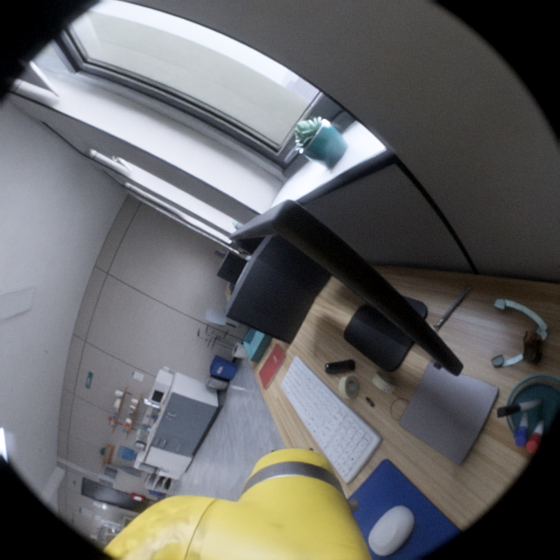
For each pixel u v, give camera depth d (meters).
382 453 0.300
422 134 0.166
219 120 0.635
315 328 0.740
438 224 0.285
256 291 0.764
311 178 0.467
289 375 0.699
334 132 0.322
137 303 2.956
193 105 0.601
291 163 0.678
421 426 0.262
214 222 1.694
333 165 0.365
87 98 0.535
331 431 0.417
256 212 0.815
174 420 2.715
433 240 0.334
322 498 0.073
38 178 1.014
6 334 1.118
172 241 3.024
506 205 0.157
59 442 2.544
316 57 0.143
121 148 0.707
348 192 0.364
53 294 1.835
